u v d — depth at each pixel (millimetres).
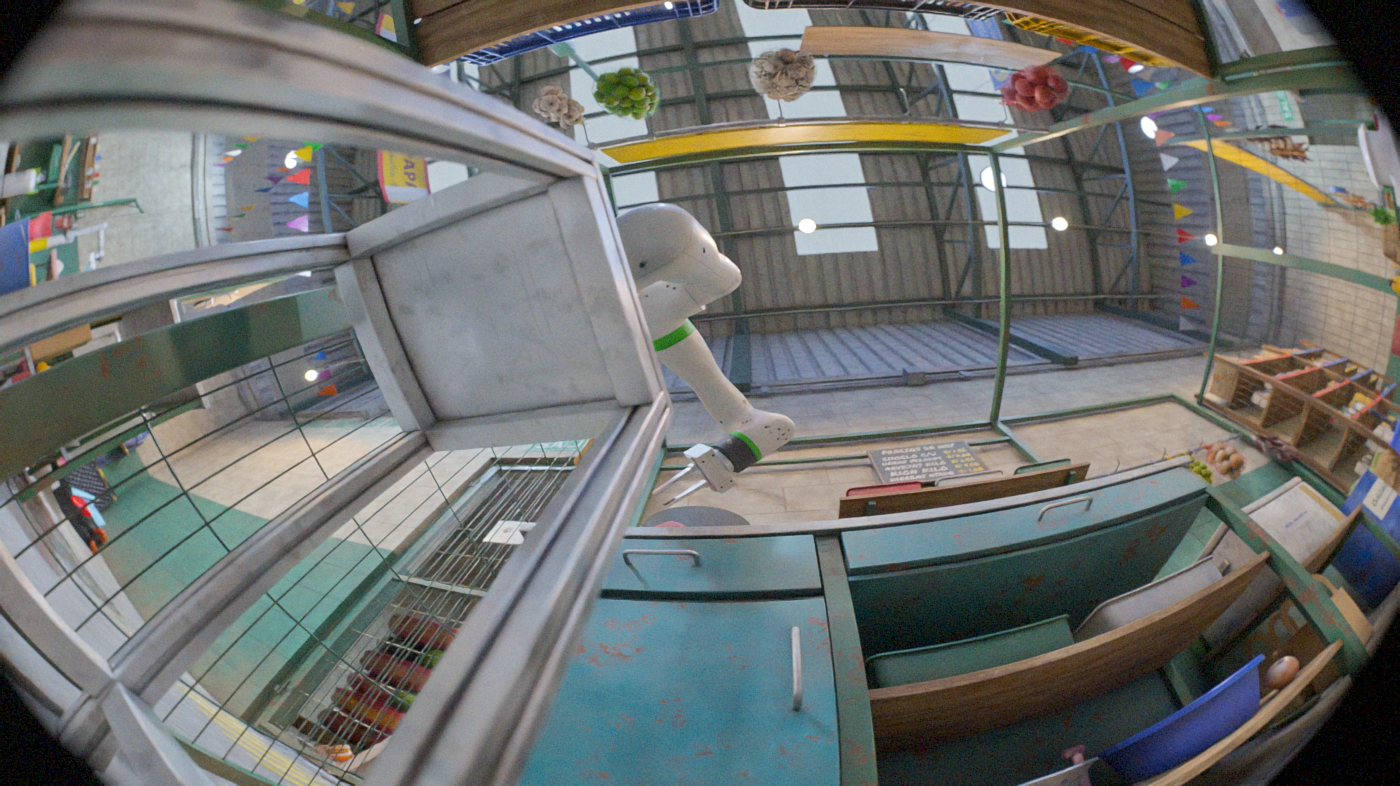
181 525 1555
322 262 364
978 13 428
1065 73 3630
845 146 1558
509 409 499
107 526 1281
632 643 510
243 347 334
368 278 435
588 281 386
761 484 1882
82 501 747
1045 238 4519
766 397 2939
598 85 887
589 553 224
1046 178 4268
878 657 481
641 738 340
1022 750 381
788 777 260
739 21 4406
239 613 182
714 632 518
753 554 685
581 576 207
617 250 408
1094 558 539
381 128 143
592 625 551
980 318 4053
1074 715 406
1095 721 354
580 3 431
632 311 417
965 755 434
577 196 355
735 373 3209
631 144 1409
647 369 427
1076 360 2540
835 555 664
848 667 426
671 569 672
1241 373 1199
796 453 2117
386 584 1360
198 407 901
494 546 6953
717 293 937
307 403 4251
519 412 491
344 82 94
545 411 475
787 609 544
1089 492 622
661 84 4839
